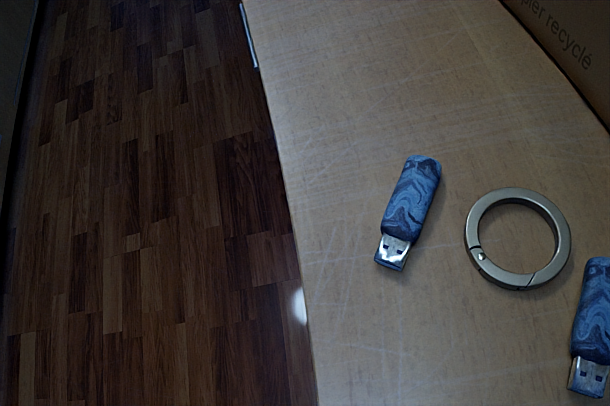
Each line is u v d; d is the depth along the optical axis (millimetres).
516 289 146
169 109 1502
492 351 145
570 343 130
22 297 1528
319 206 192
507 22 174
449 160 172
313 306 181
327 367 171
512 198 151
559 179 148
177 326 1244
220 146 1362
